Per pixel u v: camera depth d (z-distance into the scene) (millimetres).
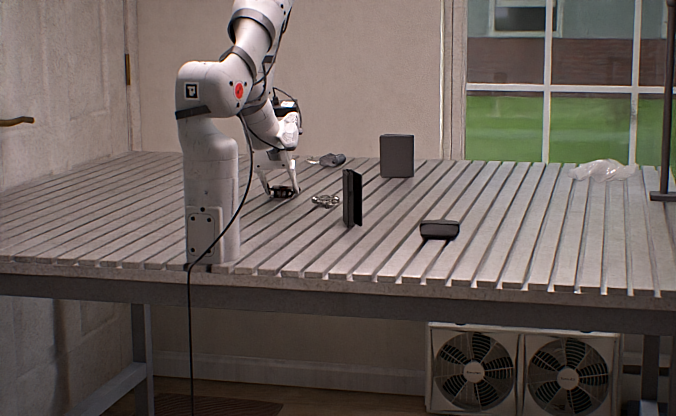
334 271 1831
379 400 3649
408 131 3549
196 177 1865
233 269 1890
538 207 2374
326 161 2947
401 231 2139
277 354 3794
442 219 2206
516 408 3527
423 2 3463
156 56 3695
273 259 1917
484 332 3450
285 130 2318
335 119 3596
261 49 1913
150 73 3711
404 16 3484
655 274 1852
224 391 3738
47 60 3147
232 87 1836
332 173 2872
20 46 3002
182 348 3871
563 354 3388
